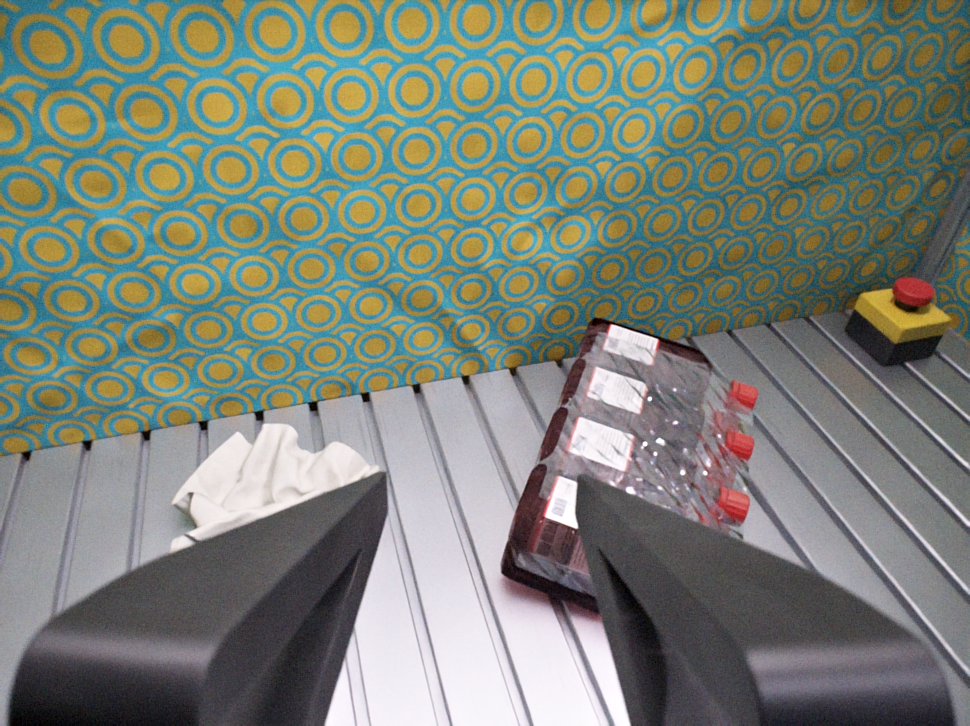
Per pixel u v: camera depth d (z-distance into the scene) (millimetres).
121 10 444
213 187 535
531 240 649
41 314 561
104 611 74
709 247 717
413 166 570
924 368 761
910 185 740
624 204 652
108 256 546
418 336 685
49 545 564
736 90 607
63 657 68
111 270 554
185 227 549
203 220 549
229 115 504
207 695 68
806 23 584
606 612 122
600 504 124
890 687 66
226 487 611
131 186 517
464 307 678
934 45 634
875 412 705
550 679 490
